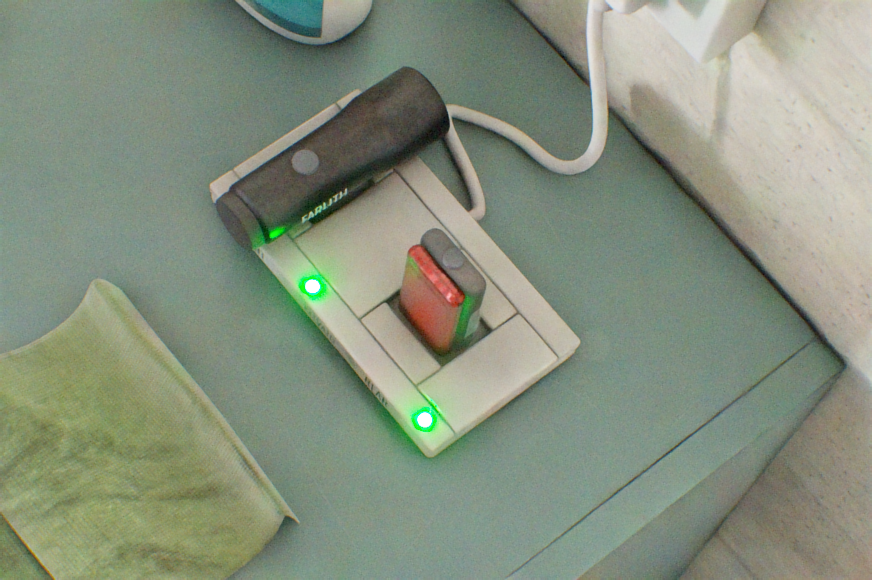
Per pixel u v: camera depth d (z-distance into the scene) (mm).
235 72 840
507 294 793
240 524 752
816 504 919
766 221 799
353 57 849
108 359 773
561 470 779
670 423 791
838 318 796
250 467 739
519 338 785
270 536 745
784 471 927
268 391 781
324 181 774
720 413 796
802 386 804
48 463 745
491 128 836
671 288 817
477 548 762
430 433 765
